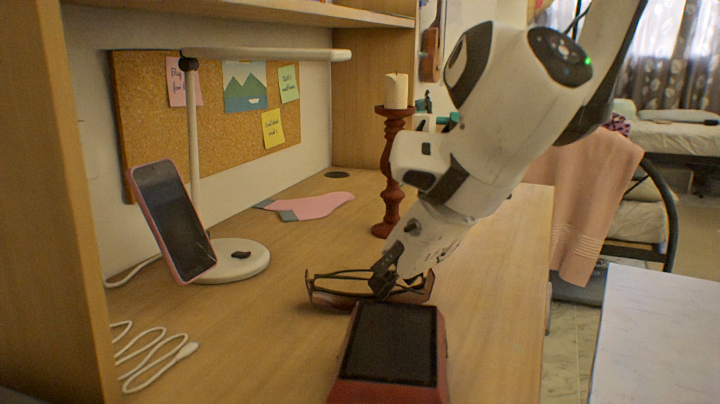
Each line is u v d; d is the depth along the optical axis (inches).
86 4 24.17
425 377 16.29
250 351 22.16
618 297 26.80
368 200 44.09
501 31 19.57
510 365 21.37
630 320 24.54
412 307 20.59
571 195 77.63
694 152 144.76
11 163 16.11
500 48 18.59
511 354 22.14
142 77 29.10
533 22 185.80
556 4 178.87
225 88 36.38
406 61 50.45
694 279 28.99
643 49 171.94
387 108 32.77
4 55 14.90
